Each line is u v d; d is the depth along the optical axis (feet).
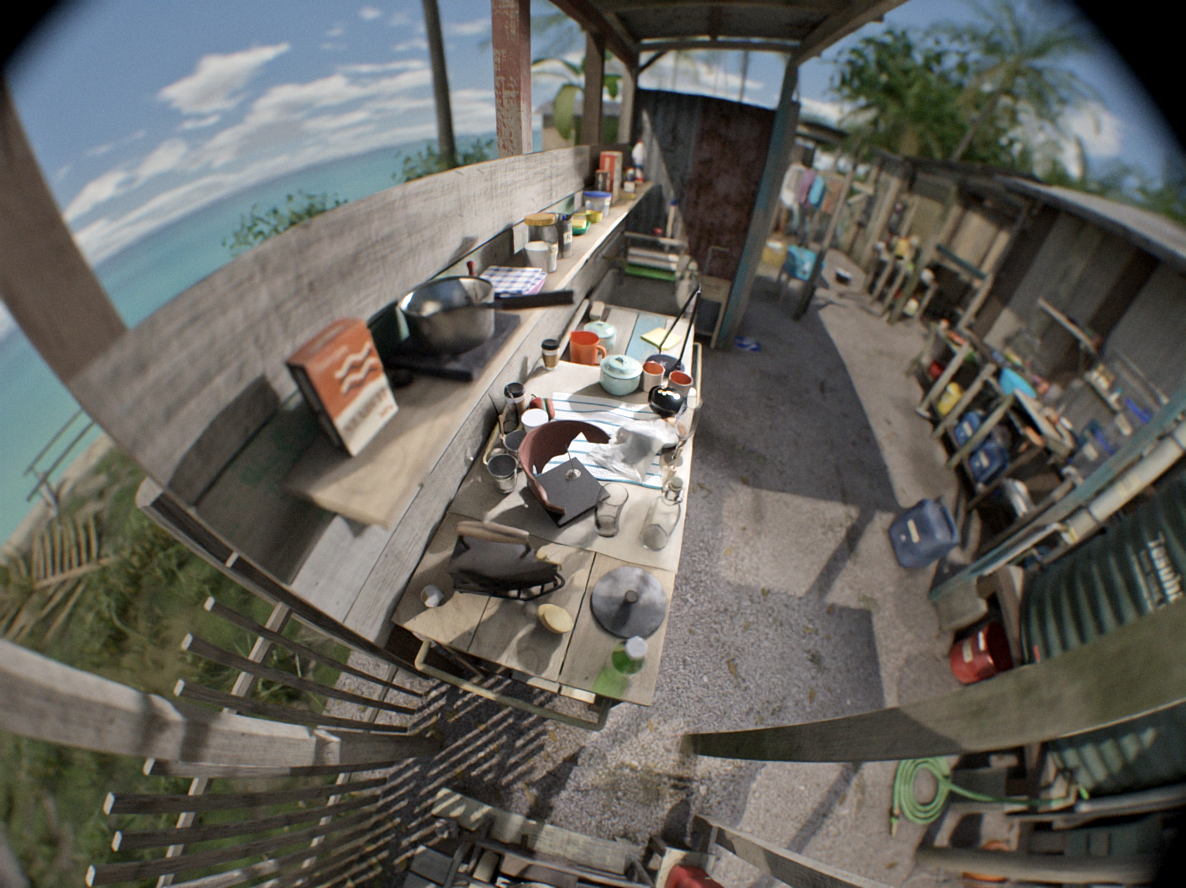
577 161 3.688
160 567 4.862
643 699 2.201
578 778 3.888
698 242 7.960
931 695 4.088
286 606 2.071
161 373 0.754
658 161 6.653
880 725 1.290
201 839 1.138
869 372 9.837
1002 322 6.547
